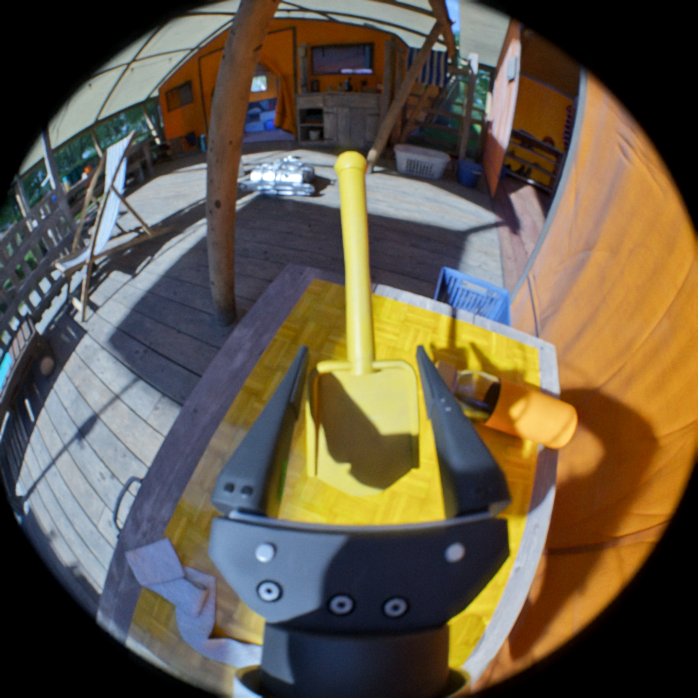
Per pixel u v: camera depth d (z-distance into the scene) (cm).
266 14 18.4
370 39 176.8
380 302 49.1
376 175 233.3
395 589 5.4
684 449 9.3
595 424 36.7
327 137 289.8
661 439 15.8
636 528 12.6
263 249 154.0
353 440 16.9
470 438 10.2
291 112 307.2
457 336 44.8
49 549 35.2
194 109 318.7
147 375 102.8
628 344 31.2
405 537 6.8
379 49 189.5
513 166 292.4
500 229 180.1
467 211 193.7
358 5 98.7
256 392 38.6
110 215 127.1
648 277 24.7
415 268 143.2
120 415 90.2
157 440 85.9
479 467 8.9
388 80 185.4
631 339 30.3
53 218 97.4
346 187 16.8
